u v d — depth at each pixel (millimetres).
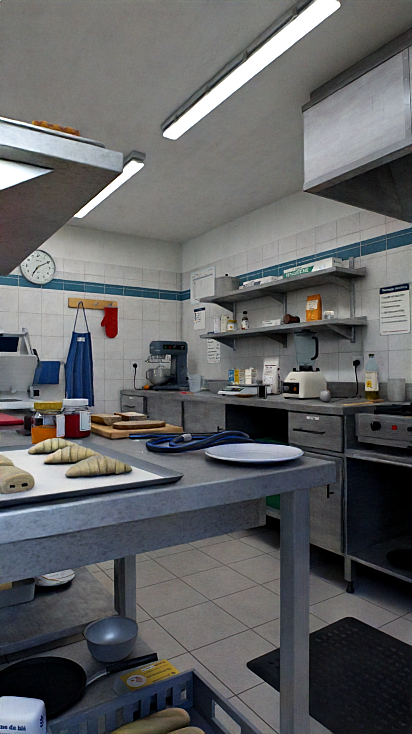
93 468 738
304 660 863
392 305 2911
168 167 3182
